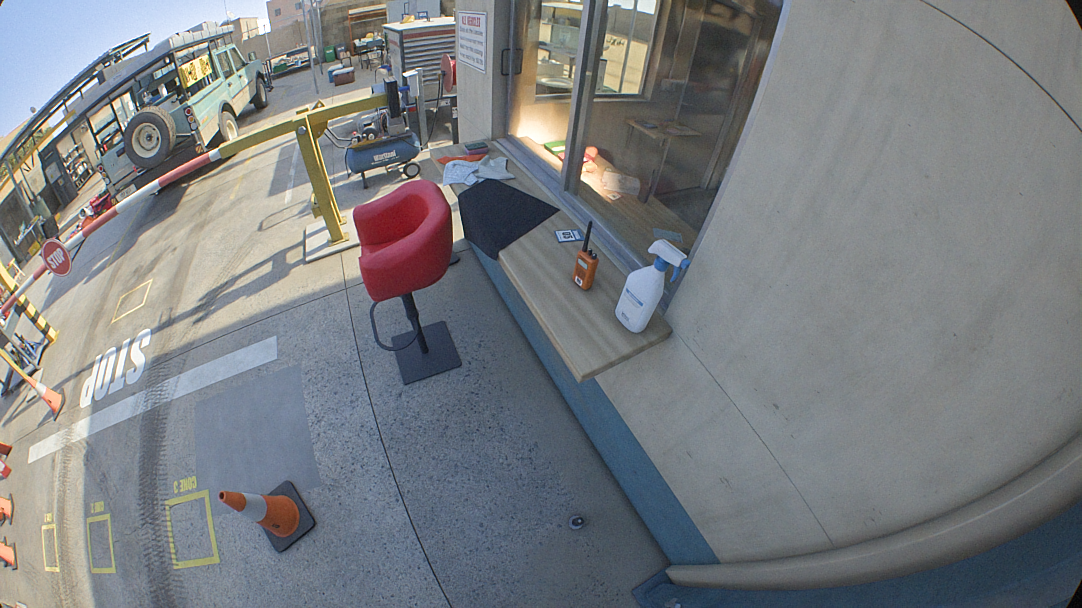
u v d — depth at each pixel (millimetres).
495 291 2295
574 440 1678
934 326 281
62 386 1095
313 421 1592
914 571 236
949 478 238
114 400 1285
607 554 1303
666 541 1252
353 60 8450
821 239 446
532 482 1524
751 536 757
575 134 1047
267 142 4047
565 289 955
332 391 1724
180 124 2359
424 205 1308
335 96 5456
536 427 1713
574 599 1160
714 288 712
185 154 2587
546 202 1230
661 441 1094
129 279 2075
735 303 669
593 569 1256
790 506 614
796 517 596
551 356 1795
